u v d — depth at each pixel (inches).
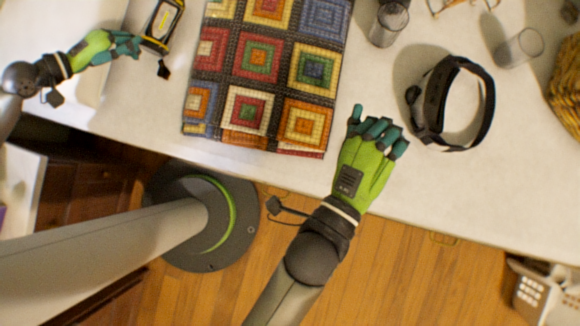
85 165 34.14
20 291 13.48
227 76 25.63
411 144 25.28
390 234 49.22
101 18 23.57
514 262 45.05
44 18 22.80
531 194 24.38
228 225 46.38
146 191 50.41
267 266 50.48
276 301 14.05
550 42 24.57
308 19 25.30
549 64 24.54
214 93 25.62
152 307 51.69
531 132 24.58
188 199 43.84
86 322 32.33
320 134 25.04
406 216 25.46
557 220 24.11
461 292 48.07
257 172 26.35
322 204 15.74
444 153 25.10
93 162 36.66
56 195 30.45
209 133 25.79
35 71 18.17
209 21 25.80
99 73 24.57
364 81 25.77
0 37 23.15
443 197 24.96
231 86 25.59
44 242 17.06
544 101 24.53
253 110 25.35
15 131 36.49
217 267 49.21
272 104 25.29
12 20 22.79
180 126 26.71
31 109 28.28
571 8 23.30
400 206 25.19
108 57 20.84
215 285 51.00
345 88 25.85
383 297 48.99
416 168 25.19
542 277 37.76
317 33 25.19
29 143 34.86
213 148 26.44
